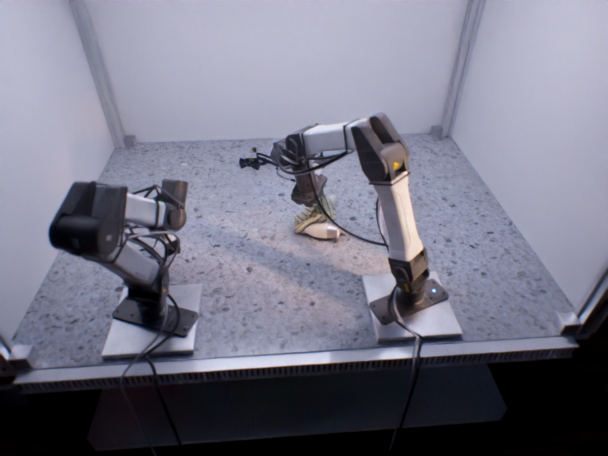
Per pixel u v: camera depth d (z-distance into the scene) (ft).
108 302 3.533
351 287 3.669
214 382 4.794
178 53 4.957
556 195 3.662
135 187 4.828
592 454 4.927
